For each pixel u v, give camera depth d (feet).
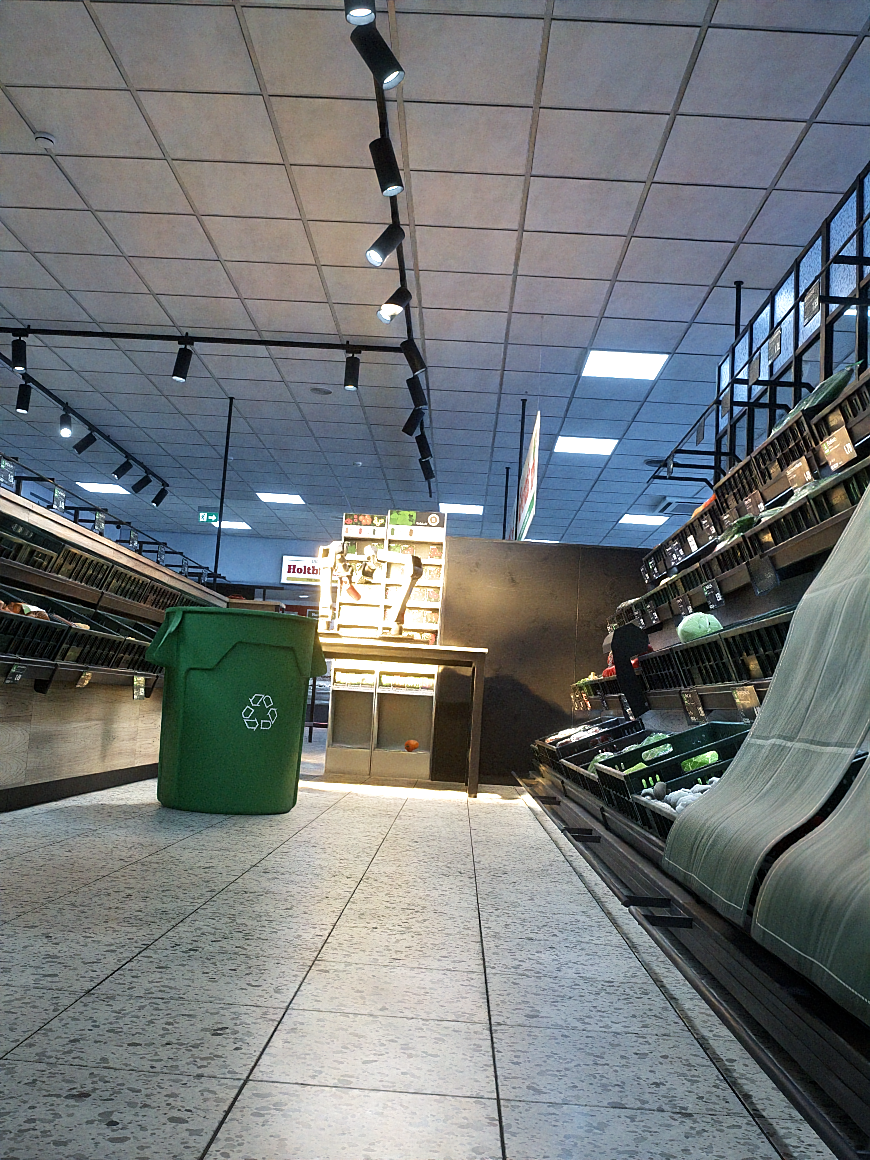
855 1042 3.794
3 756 11.269
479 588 21.892
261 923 6.871
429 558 22.404
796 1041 4.291
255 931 6.624
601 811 10.683
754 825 5.250
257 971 5.656
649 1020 5.195
